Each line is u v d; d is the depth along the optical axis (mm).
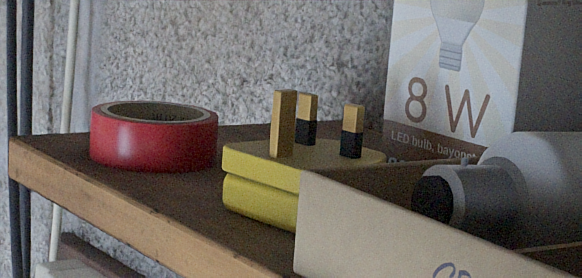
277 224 472
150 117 580
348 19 676
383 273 390
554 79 486
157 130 537
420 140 512
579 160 412
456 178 398
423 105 509
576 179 408
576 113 497
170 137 539
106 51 888
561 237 406
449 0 495
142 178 531
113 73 881
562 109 492
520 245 411
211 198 509
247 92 754
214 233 464
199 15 791
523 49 473
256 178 476
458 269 363
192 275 466
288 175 465
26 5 934
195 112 572
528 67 476
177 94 816
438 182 398
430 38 504
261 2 738
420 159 512
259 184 478
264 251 447
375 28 659
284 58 723
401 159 520
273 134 475
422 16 506
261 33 739
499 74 481
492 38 482
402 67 516
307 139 498
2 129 1031
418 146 513
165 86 827
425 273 375
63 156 556
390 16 649
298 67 713
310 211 417
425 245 374
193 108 574
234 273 444
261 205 476
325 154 487
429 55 505
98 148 548
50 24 955
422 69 508
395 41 517
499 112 482
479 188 399
